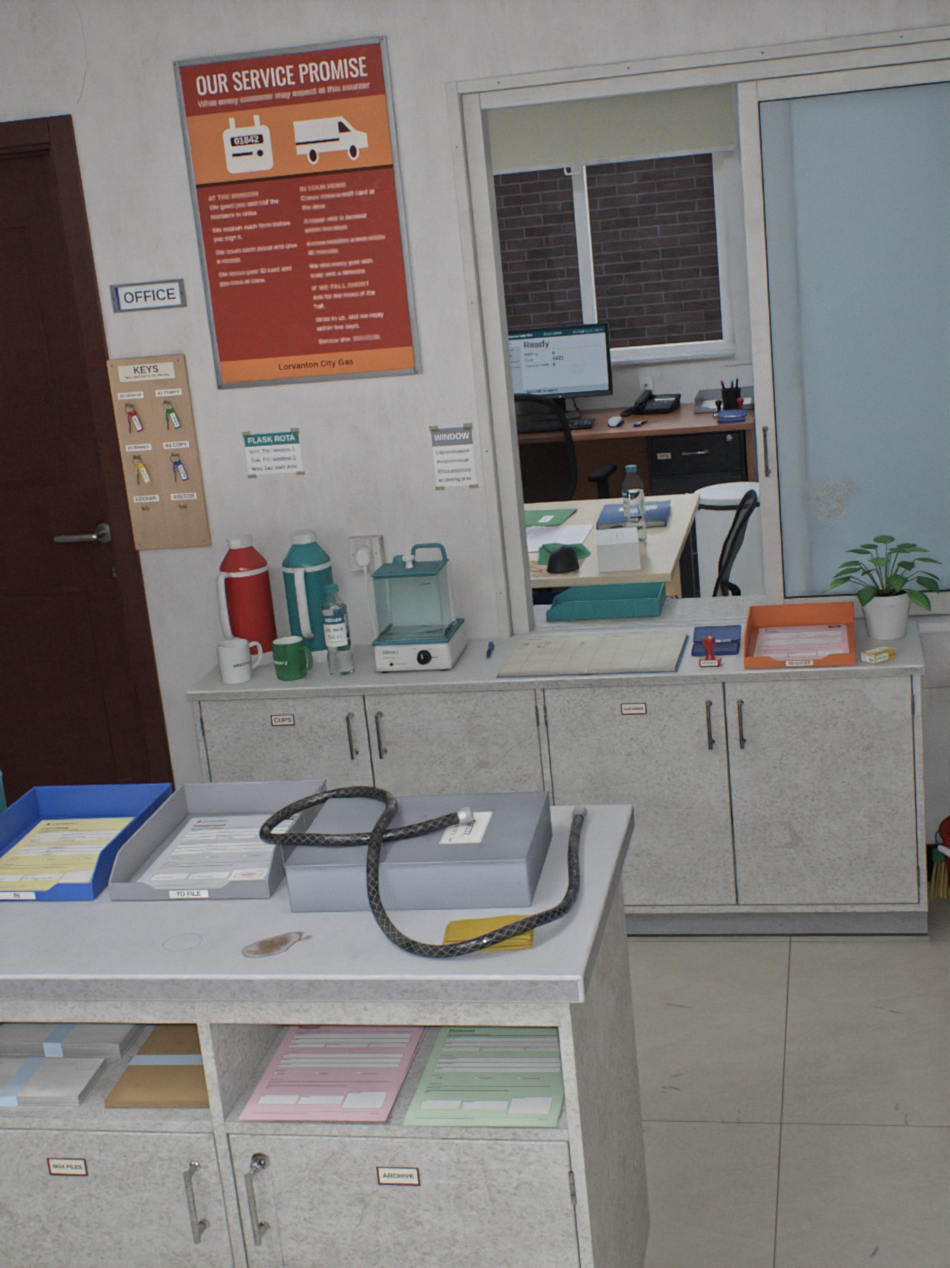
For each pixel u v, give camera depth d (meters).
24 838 2.832
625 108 7.293
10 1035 2.634
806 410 4.109
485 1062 2.447
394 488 4.321
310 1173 2.366
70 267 4.312
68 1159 2.439
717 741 3.961
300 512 4.389
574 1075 2.242
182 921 2.461
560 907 2.314
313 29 4.045
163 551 4.494
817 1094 3.409
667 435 7.058
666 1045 3.656
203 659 4.559
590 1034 2.370
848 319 4.031
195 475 4.400
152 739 4.638
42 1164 2.453
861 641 4.026
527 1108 2.316
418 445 4.277
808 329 4.055
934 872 4.198
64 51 4.177
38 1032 2.634
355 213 4.136
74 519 4.626
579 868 2.474
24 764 4.869
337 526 4.379
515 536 4.319
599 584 4.690
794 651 3.973
